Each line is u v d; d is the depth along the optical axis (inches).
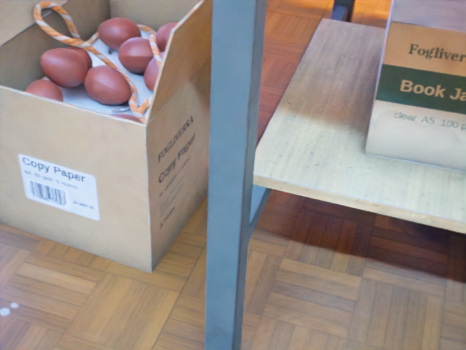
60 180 39.03
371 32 48.13
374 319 38.49
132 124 34.42
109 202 38.46
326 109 39.84
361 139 37.51
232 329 33.09
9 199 41.91
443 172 35.38
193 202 44.55
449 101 33.26
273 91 57.92
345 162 35.77
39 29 43.41
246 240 30.76
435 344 37.23
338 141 37.28
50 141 37.50
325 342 37.08
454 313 39.04
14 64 41.90
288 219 44.99
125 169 36.45
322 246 43.06
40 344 36.27
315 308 38.98
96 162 37.02
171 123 37.37
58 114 36.07
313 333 37.54
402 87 33.47
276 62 62.00
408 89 33.45
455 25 31.48
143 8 50.01
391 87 33.62
